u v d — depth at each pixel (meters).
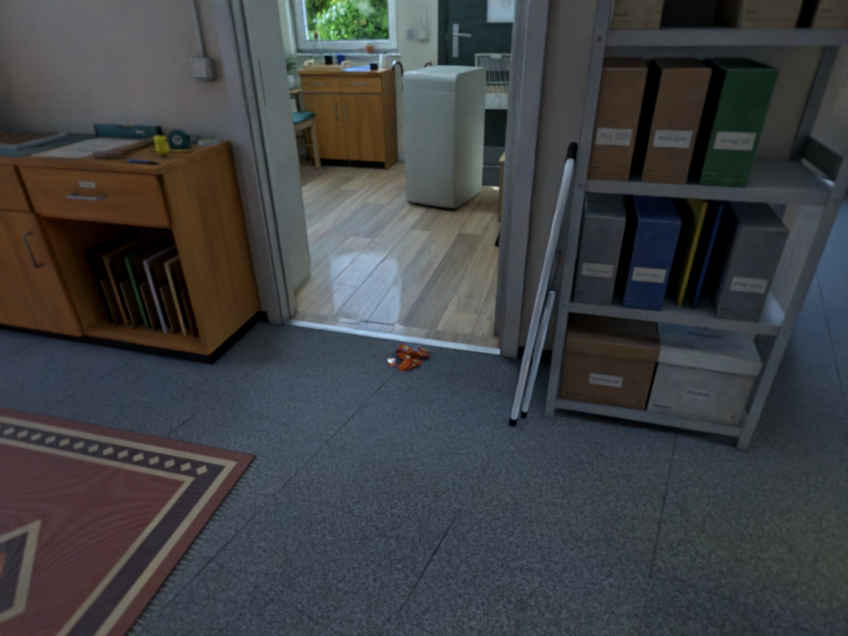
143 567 1.372
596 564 1.363
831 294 2.600
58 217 1.973
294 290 2.709
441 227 3.493
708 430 1.706
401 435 1.790
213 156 1.981
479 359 2.170
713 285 1.610
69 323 2.218
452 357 2.186
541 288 1.546
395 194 4.138
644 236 1.474
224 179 2.060
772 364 1.541
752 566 1.351
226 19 1.836
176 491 1.588
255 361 2.185
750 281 1.451
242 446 1.757
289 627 1.237
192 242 1.930
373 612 1.265
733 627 1.220
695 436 1.761
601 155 1.403
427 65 4.560
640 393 1.726
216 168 2.006
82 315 2.220
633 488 1.576
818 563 1.355
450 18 4.350
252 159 2.067
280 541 1.439
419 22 4.417
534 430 1.800
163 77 2.021
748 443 1.685
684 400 1.692
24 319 2.287
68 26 2.030
